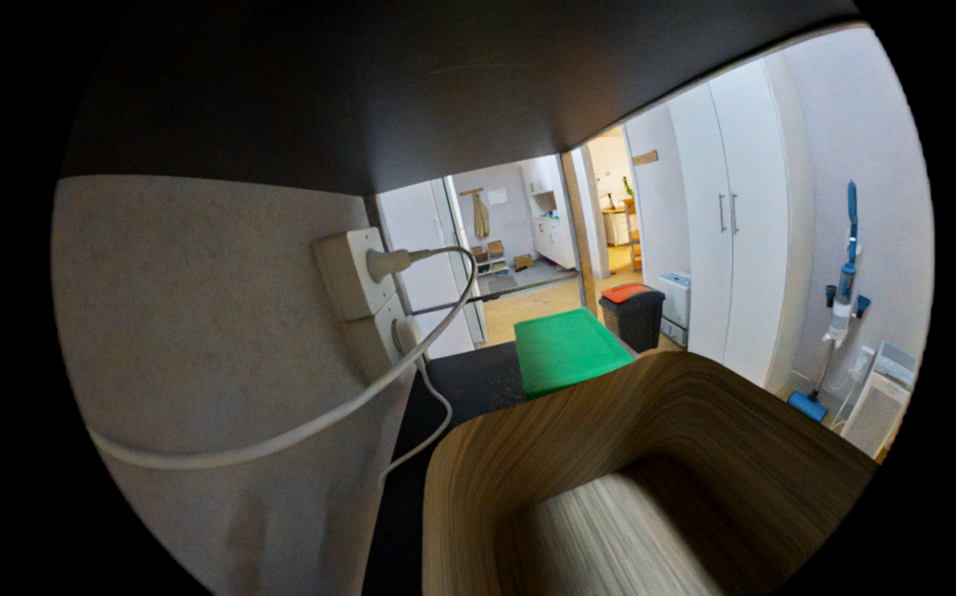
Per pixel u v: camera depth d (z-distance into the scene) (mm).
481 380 299
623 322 1519
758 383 797
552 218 3699
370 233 259
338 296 211
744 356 900
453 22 56
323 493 112
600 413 131
